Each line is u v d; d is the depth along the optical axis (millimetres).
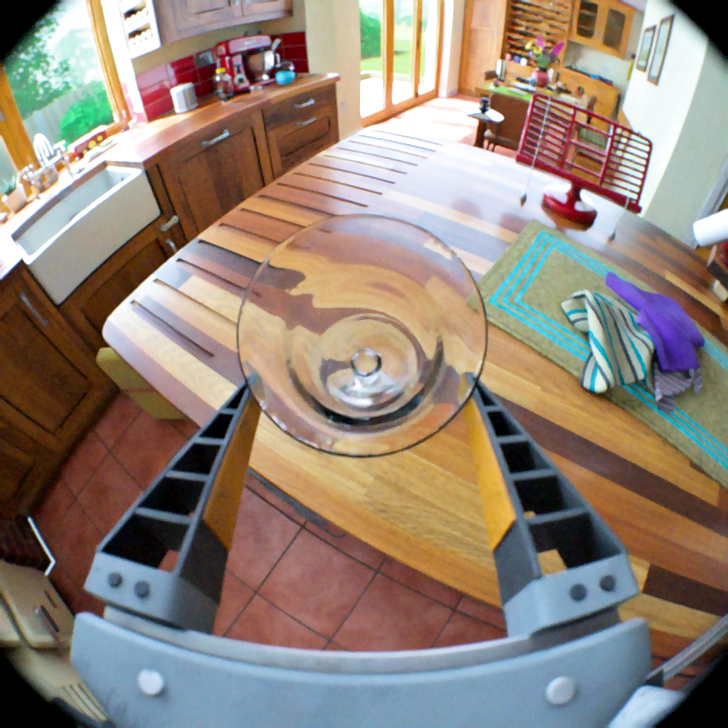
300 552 1111
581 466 378
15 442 899
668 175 972
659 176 1027
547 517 75
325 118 1808
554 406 428
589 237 651
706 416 393
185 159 1190
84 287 1042
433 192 726
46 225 1024
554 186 721
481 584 311
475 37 3495
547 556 320
